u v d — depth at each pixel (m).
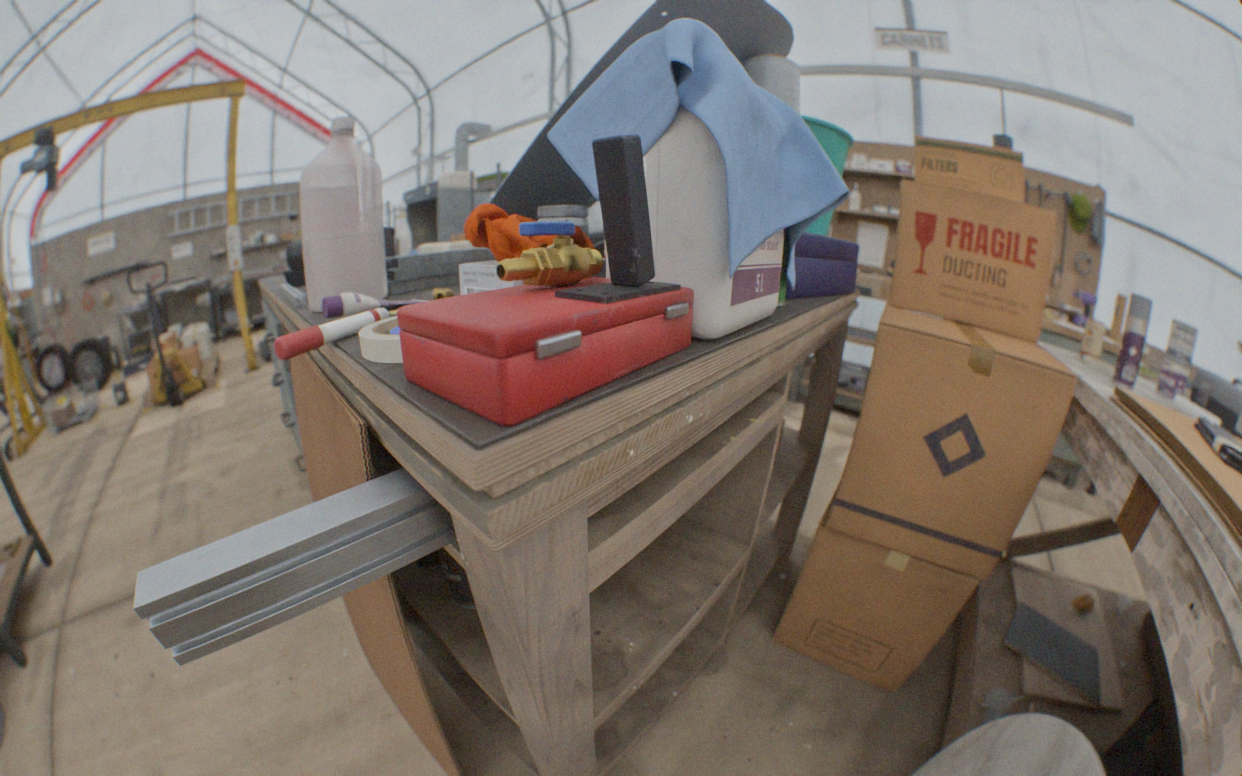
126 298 3.072
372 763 0.563
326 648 0.829
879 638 0.747
